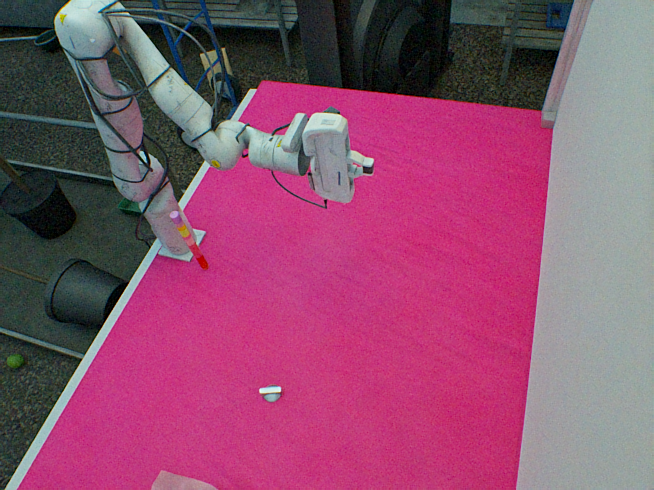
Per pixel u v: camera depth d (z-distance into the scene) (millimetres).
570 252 911
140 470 1057
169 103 876
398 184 1443
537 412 908
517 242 1275
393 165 1490
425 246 1305
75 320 2002
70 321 2020
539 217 1312
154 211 1220
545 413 842
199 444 1075
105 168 2808
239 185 1523
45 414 1972
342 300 1241
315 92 1745
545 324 1010
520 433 1005
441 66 2871
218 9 3215
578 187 954
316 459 1027
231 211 1464
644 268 523
